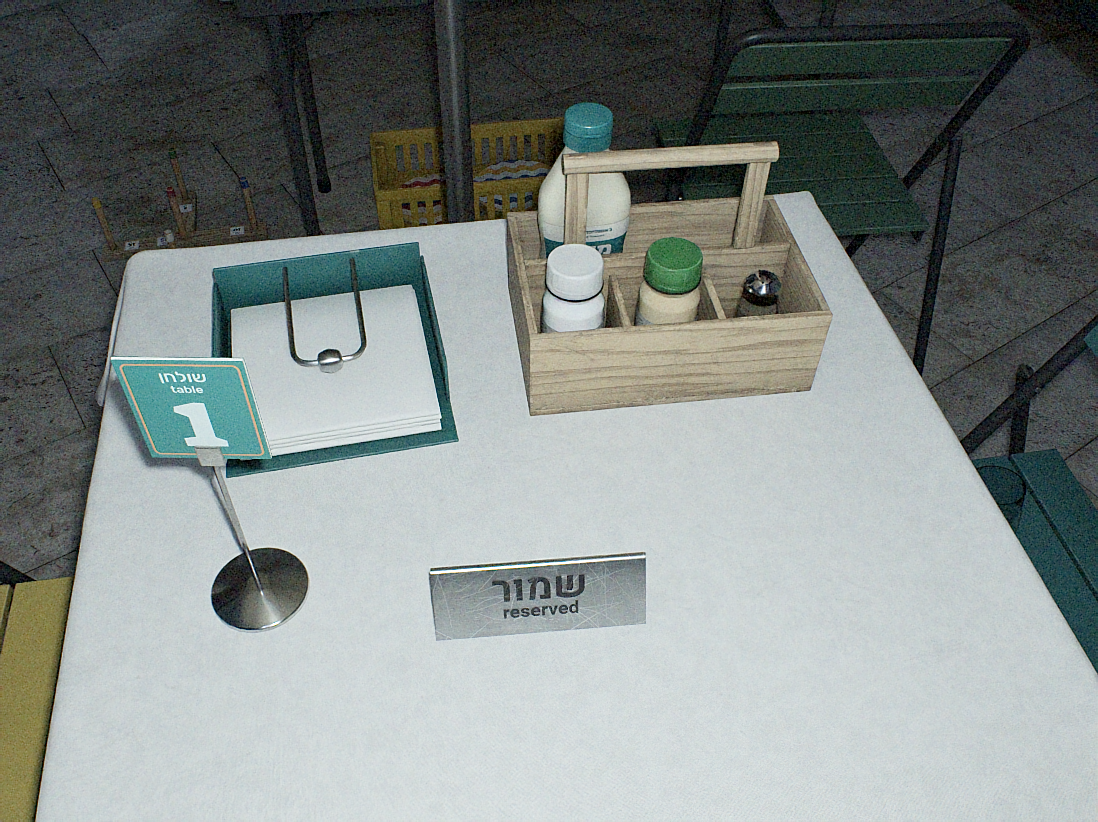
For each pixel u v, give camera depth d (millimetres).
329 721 649
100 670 665
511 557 741
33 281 2088
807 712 658
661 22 2954
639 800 616
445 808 611
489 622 690
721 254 859
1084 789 621
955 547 751
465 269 972
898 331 2020
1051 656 684
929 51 1277
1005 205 2336
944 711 659
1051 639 692
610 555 685
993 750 640
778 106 1375
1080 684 668
